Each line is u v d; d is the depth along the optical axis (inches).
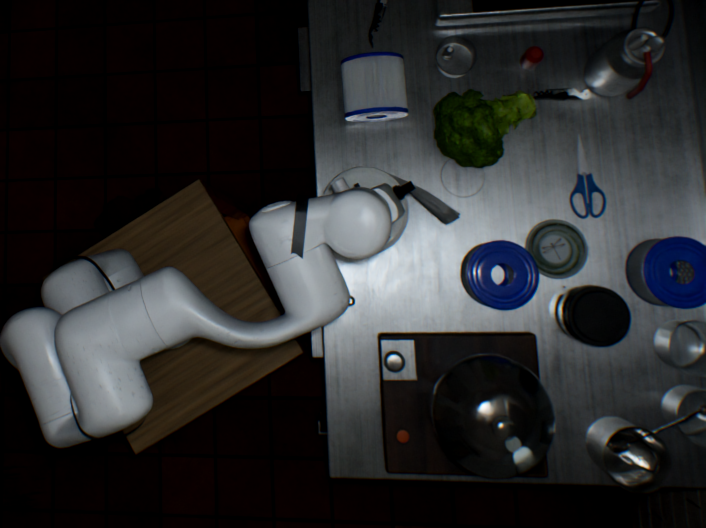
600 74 57.07
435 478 58.06
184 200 66.97
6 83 107.45
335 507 91.67
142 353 39.60
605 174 59.30
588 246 58.72
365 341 60.43
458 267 60.09
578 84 60.66
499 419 56.32
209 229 66.21
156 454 96.18
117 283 54.44
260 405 94.95
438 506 89.78
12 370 100.99
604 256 58.42
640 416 56.34
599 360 57.38
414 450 56.98
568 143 60.11
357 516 91.11
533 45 61.71
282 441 93.85
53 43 107.16
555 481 56.64
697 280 53.48
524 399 56.24
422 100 62.55
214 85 102.25
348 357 60.47
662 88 59.55
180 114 102.44
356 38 64.26
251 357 63.96
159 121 102.79
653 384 56.52
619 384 56.90
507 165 60.64
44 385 42.72
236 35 102.79
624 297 57.74
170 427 64.21
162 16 105.01
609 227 58.67
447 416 56.95
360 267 61.36
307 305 37.88
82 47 106.32
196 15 104.19
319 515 91.84
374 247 37.53
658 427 56.03
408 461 56.93
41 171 104.56
